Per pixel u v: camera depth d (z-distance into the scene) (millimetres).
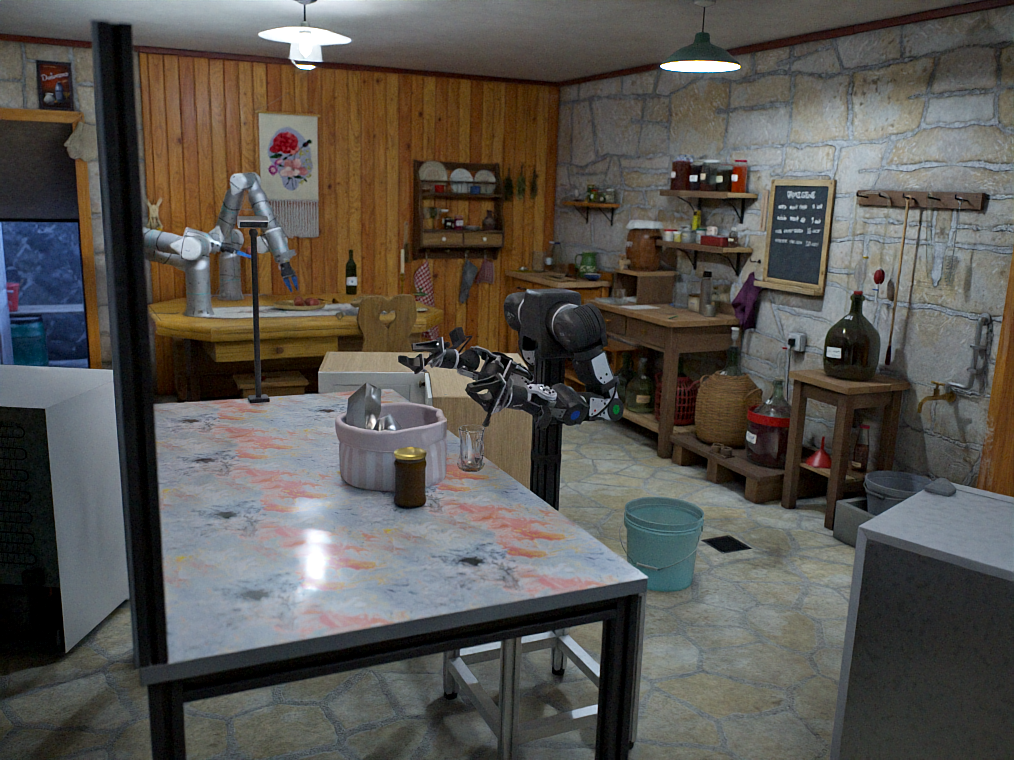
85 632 2899
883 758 1816
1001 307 3657
